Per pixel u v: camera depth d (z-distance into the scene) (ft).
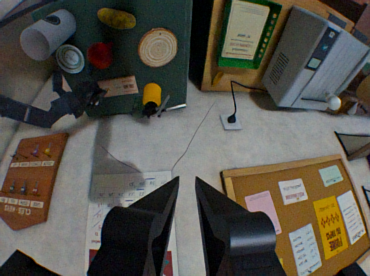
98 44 0.976
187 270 1.124
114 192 1.463
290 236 1.200
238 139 1.874
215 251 0.237
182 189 1.533
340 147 1.859
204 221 0.286
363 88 1.344
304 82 1.399
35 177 1.428
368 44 1.251
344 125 2.167
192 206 1.442
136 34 1.086
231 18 1.296
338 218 1.230
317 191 1.440
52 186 1.431
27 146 1.663
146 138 1.857
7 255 0.932
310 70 1.242
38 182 1.398
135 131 1.910
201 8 1.741
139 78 1.497
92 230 1.244
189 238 1.280
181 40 1.183
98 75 1.373
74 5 0.751
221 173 1.629
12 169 1.451
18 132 1.898
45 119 0.842
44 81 2.634
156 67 1.378
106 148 1.768
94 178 1.531
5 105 0.569
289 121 2.094
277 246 1.165
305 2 1.017
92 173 1.588
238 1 1.133
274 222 1.289
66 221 1.278
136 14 0.937
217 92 2.354
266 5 1.143
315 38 0.955
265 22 1.318
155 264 0.219
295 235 1.199
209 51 1.701
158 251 0.238
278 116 2.136
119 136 1.865
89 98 1.109
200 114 2.083
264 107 2.225
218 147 1.806
